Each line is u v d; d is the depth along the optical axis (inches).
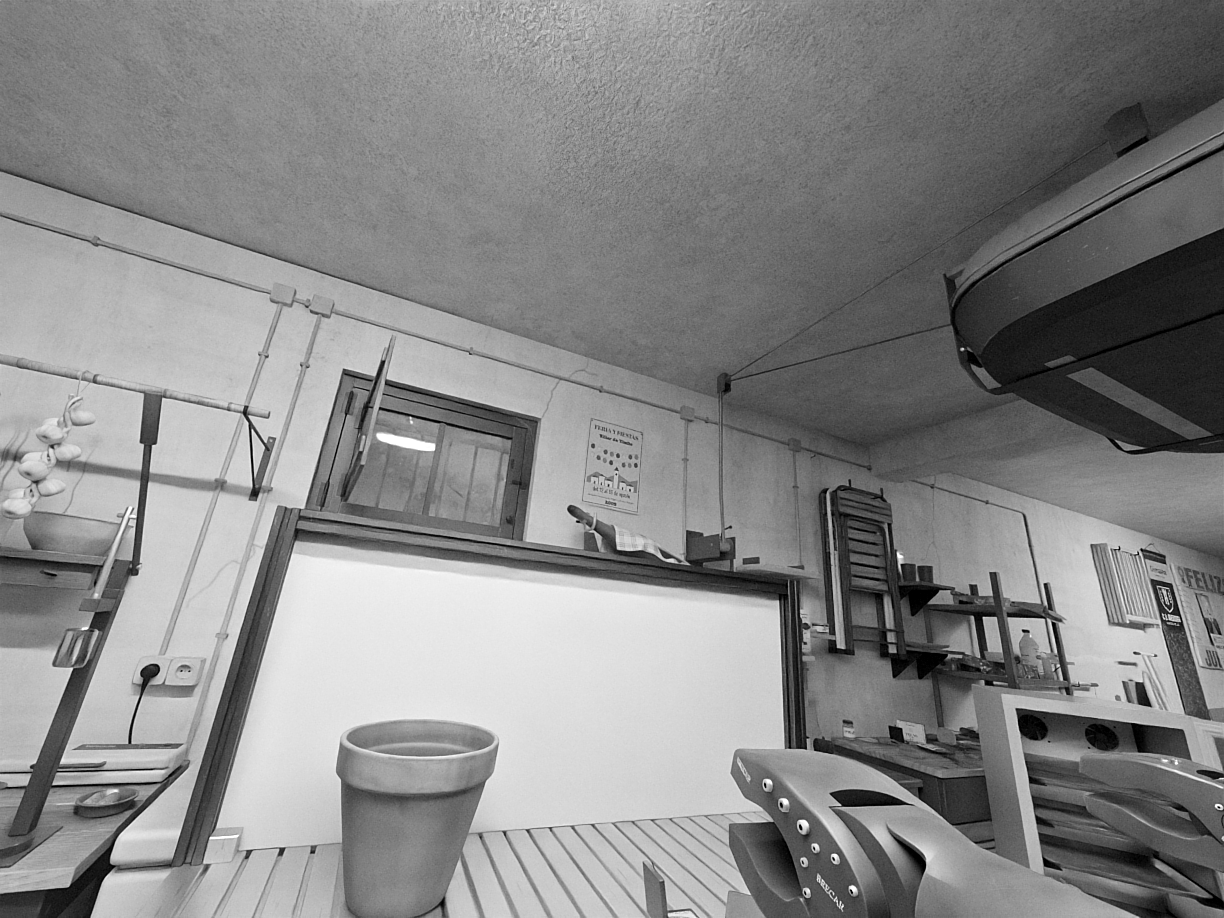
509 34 40.11
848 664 96.59
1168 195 29.76
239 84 46.13
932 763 76.19
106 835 35.48
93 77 46.76
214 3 39.85
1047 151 45.46
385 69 43.63
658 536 85.32
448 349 77.49
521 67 42.46
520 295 73.12
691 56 40.49
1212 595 182.94
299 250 67.99
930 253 58.35
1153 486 126.74
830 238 57.50
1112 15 35.57
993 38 37.52
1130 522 159.73
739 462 97.94
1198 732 53.99
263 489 61.85
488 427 79.00
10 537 51.18
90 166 57.15
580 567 44.39
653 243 60.71
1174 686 151.96
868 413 100.35
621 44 40.10
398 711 36.21
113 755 44.83
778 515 98.79
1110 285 32.68
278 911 25.35
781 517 99.00
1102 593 147.53
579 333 81.48
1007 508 135.78
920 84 41.01
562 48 40.76
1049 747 66.71
